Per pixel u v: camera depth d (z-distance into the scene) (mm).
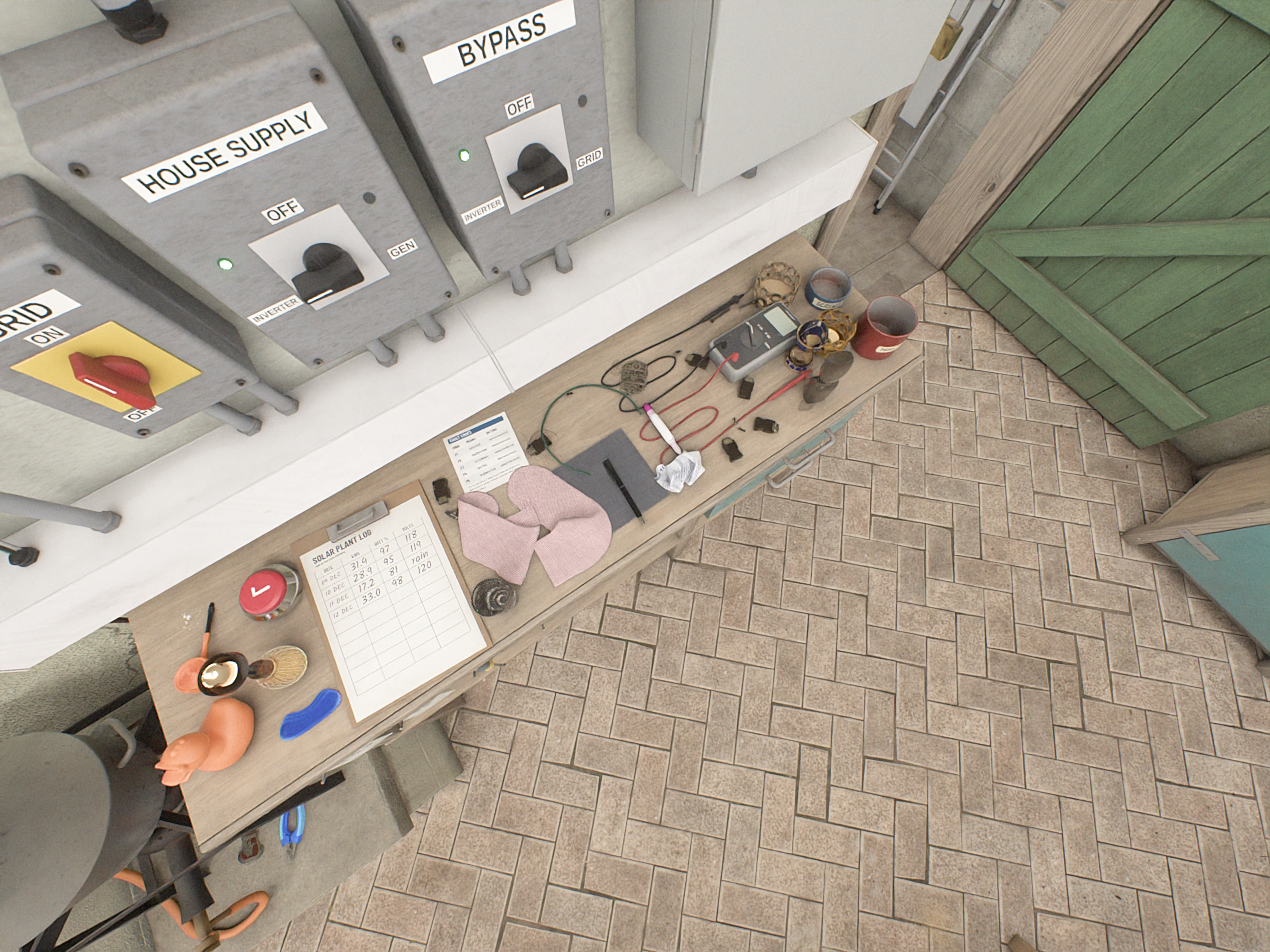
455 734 1413
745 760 1391
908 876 1303
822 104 517
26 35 266
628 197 626
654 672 1471
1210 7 1069
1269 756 1397
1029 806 1355
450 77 319
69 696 836
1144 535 1540
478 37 309
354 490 765
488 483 768
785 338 815
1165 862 1312
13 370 325
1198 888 1292
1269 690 1457
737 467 779
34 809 641
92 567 491
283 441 538
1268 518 1239
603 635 1509
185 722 654
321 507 756
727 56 399
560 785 1370
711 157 484
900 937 1257
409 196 460
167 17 275
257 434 541
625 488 754
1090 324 1597
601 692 1451
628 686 1457
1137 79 1220
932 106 1781
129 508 512
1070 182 1456
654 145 536
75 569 490
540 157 391
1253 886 1294
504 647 694
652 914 1272
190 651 685
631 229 641
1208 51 1104
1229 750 1402
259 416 548
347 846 990
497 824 1339
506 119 362
